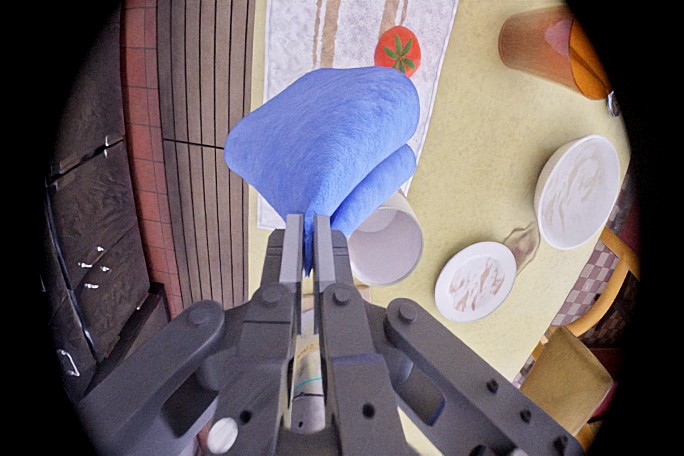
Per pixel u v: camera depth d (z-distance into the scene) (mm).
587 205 404
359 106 149
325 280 82
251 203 420
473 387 59
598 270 1711
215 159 1324
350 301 76
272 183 153
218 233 1509
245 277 1645
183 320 66
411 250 346
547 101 357
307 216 107
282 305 73
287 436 51
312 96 189
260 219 428
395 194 320
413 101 173
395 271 351
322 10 306
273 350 63
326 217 108
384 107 156
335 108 149
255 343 63
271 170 157
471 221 444
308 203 112
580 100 354
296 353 479
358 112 145
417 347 66
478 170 405
